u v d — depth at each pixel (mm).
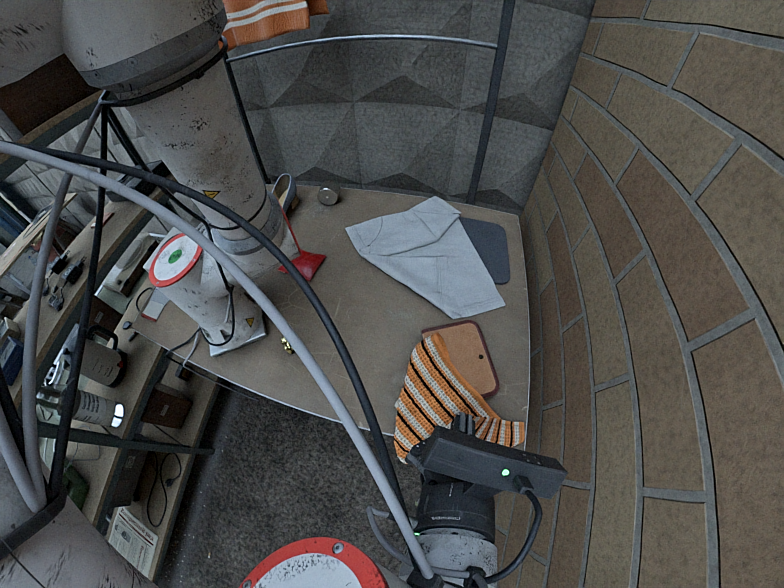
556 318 439
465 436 182
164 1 60
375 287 561
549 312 475
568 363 361
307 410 417
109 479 409
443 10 368
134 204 557
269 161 824
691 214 150
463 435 183
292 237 394
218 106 153
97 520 331
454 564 115
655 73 166
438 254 601
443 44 432
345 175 831
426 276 568
